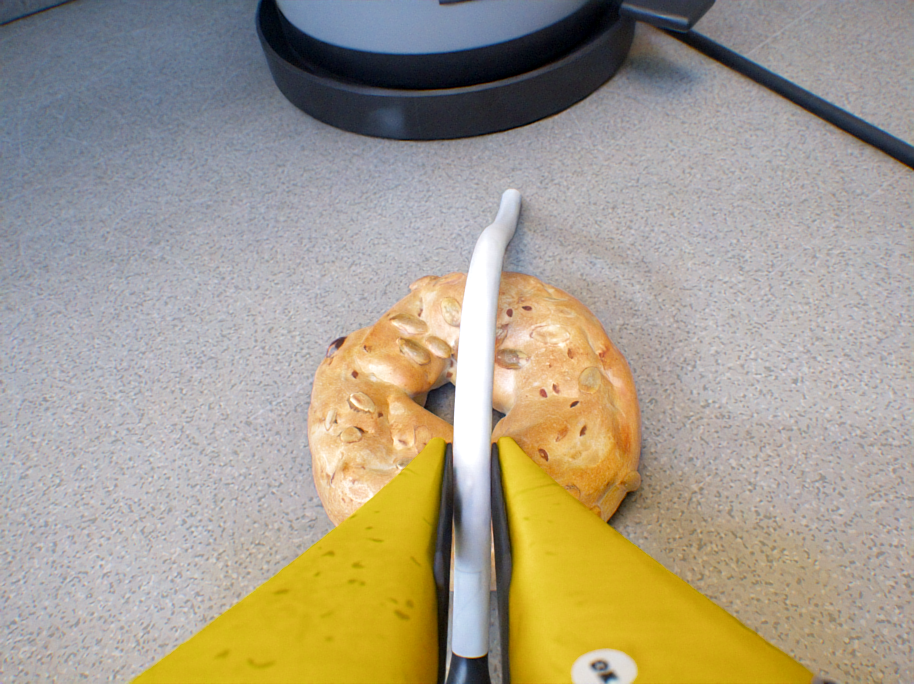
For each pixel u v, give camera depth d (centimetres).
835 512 17.1
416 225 24.9
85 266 25.0
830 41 30.1
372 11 25.1
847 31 30.4
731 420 18.9
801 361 19.9
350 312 22.6
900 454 17.9
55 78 33.8
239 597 17.0
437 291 19.4
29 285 24.7
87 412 20.9
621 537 8.9
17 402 21.4
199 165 28.3
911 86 27.6
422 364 18.4
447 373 19.4
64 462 19.9
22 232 26.6
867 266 21.9
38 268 25.2
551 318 17.7
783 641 15.4
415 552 8.7
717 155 25.9
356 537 8.9
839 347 20.1
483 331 13.2
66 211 27.1
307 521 18.1
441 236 24.4
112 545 18.1
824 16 31.4
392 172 26.9
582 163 26.3
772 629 15.5
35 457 20.1
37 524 18.7
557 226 24.3
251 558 17.6
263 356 21.7
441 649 9.1
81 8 38.4
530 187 25.7
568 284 22.5
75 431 20.5
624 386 17.0
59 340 22.9
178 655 6.5
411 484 10.9
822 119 26.7
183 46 34.7
